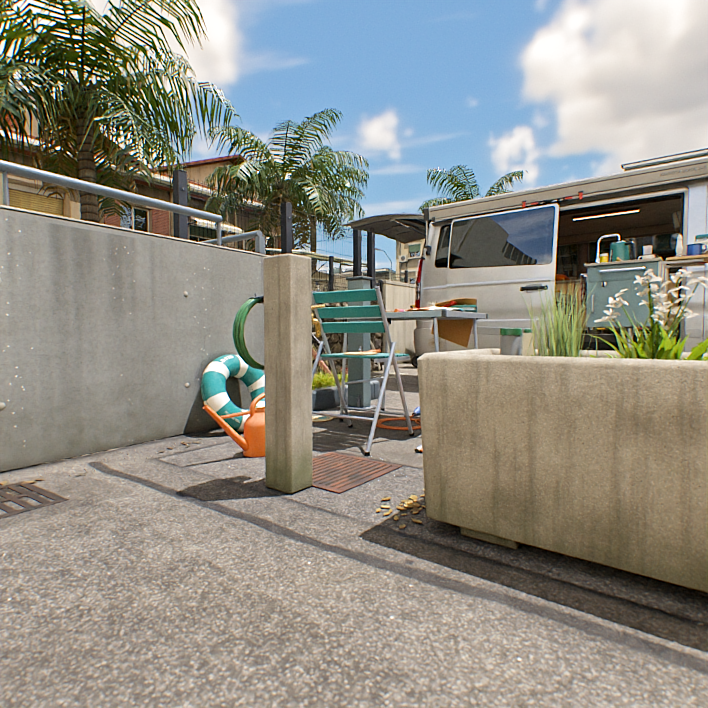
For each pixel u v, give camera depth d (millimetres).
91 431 2252
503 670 806
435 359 1310
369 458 2165
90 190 2341
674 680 782
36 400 2055
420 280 5019
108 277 2305
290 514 1501
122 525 1414
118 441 2363
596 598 1023
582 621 942
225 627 923
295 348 1677
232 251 2944
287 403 1671
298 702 735
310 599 1023
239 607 990
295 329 1675
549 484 1146
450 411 1293
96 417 2271
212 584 1081
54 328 2109
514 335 1515
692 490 971
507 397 1193
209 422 2825
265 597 1027
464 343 3137
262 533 1359
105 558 1207
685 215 3647
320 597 1030
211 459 2155
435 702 735
